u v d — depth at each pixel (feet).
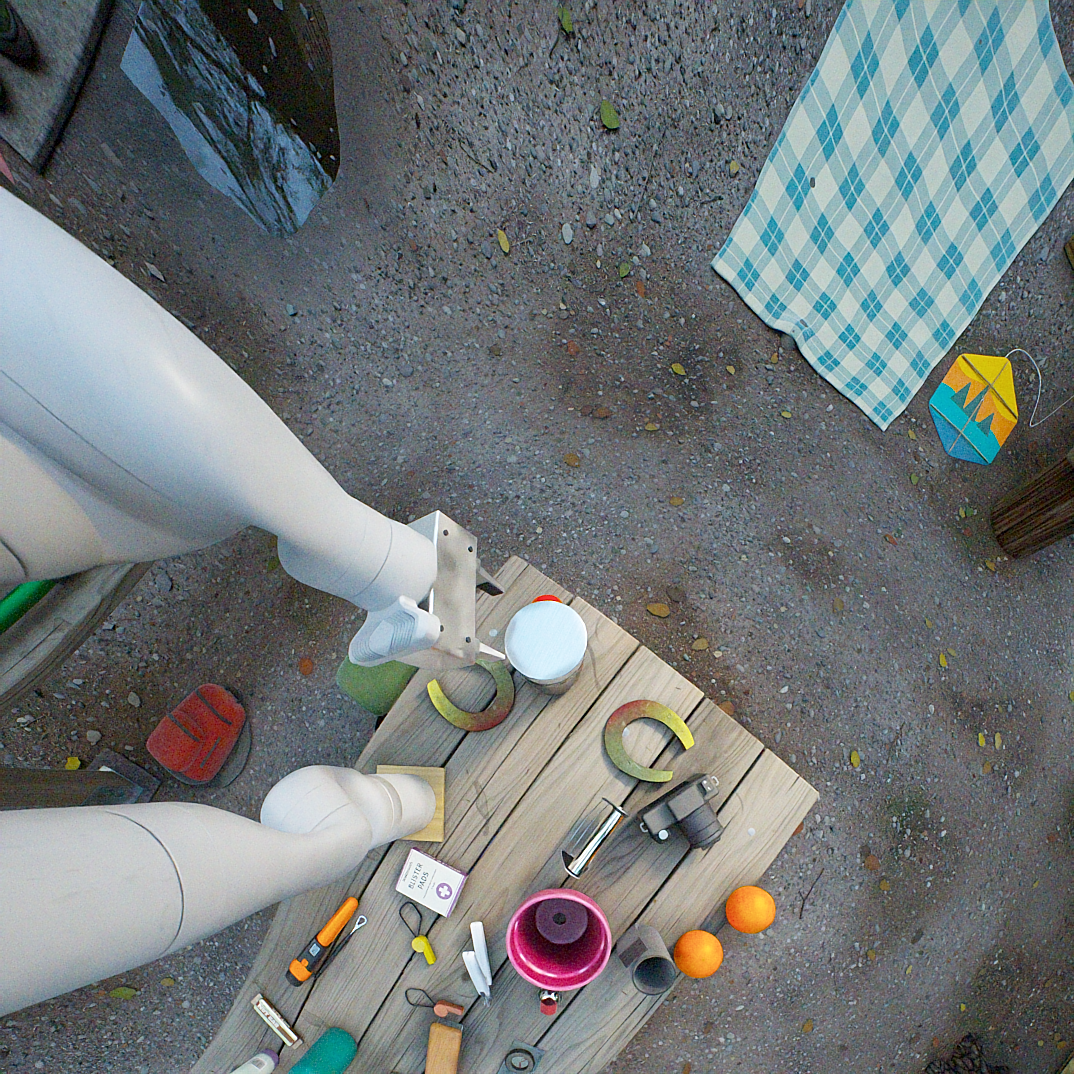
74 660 4.021
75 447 0.501
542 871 2.385
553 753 2.353
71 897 0.480
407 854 2.288
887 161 4.692
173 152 3.873
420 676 2.222
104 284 0.462
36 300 0.436
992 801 5.647
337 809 1.262
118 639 4.039
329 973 2.272
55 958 0.476
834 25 4.510
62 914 0.473
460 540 1.227
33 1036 4.306
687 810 2.179
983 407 5.142
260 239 3.955
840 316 4.763
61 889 0.476
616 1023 2.504
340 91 3.987
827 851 5.332
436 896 2.267
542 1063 2.471
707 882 2.498
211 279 3.942
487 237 4.195
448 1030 2.249
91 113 3.819
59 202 3.821
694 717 2.417
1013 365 5.166
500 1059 2.440
